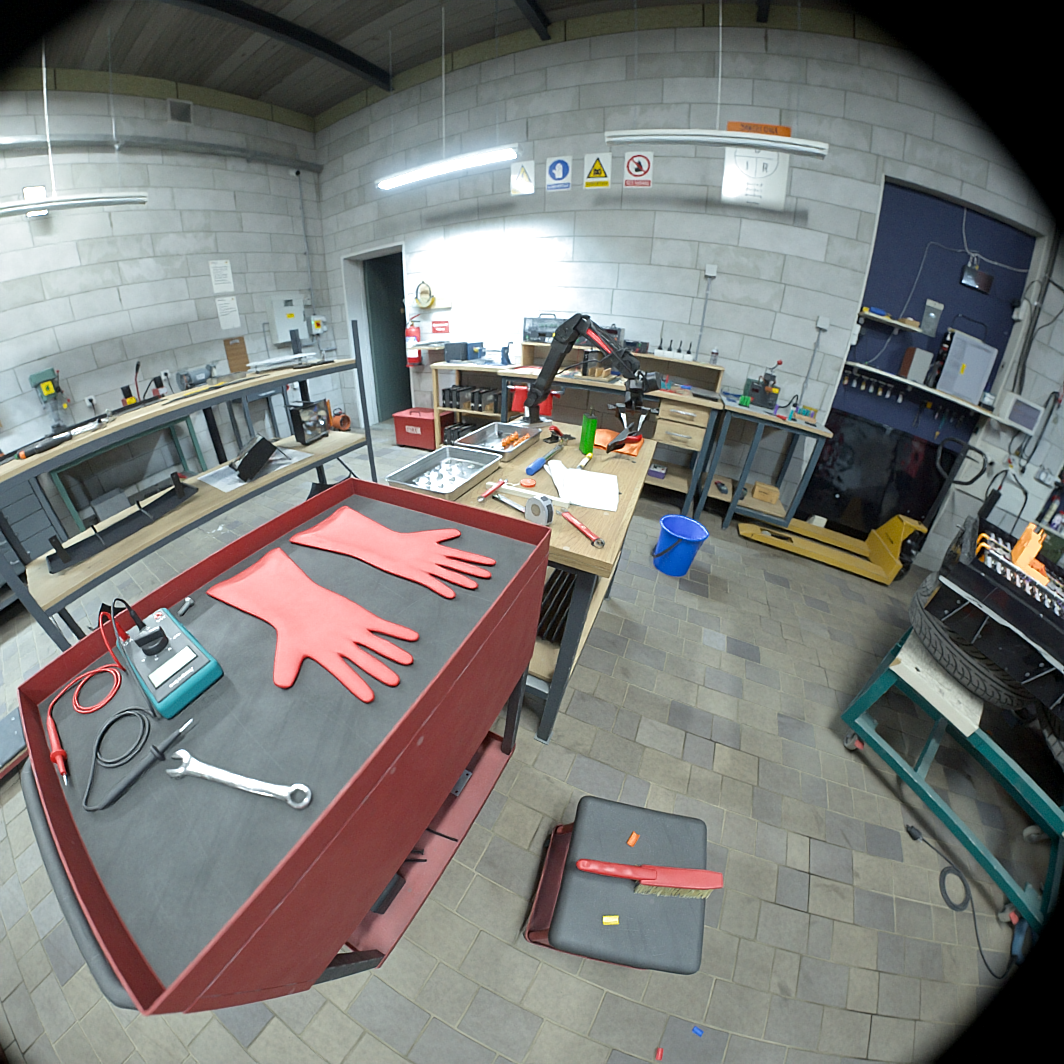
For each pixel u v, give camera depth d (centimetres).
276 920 20.7
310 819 26.1
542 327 249.1
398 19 115.9
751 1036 40.0
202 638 42.6
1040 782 53.3
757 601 169.8
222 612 46.8
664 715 121.9
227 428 312.2
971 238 78.9
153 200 168.2
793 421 170.1
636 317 231.7
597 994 56.5
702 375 229.6
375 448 369.1
